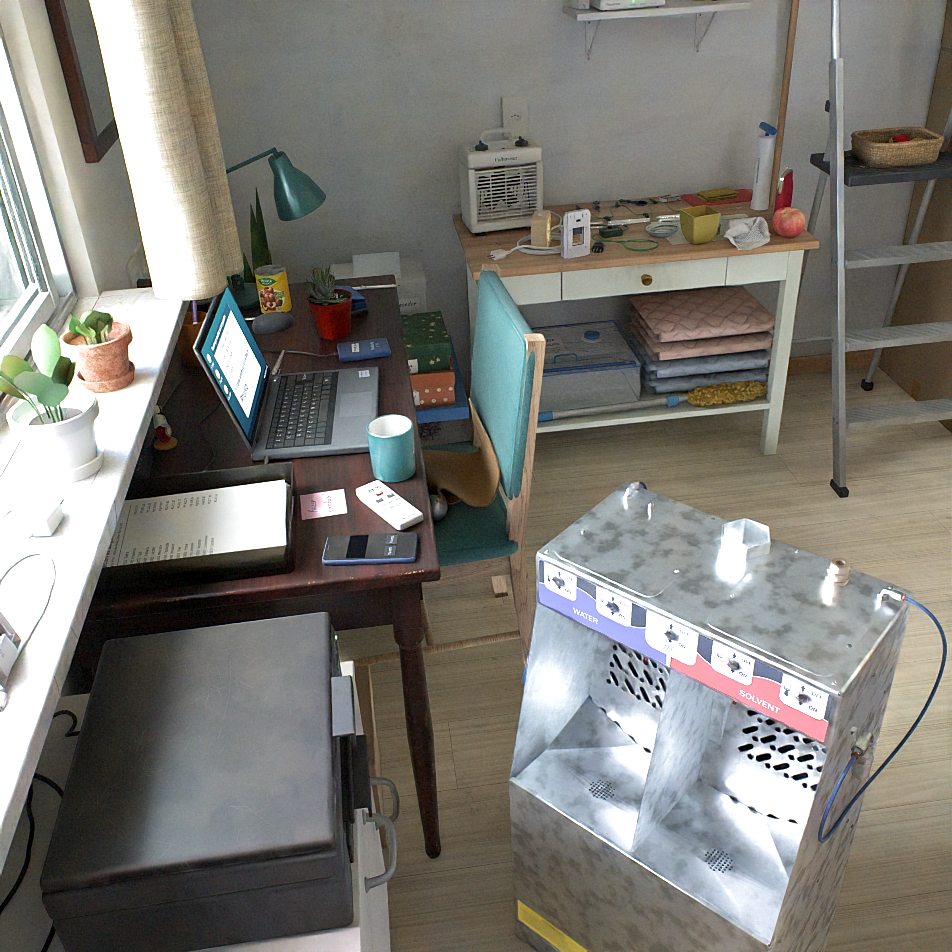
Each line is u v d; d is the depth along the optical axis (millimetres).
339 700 1210
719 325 2995
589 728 1639
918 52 3047
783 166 3187
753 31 2951
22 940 1138
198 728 1186
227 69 2820
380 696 2302
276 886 1073
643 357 3120
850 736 1248
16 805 911
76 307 1943
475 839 1952
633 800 1520
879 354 3368
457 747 2158
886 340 2809
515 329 1845
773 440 3107
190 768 1134
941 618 2440
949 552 2663
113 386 1607
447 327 3336
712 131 3096
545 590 1400
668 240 2788
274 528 1556
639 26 2902
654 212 3014
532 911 1687
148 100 1508
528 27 2864
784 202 2791
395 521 1573
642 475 3067
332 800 1088
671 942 1440
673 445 3213
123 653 1308
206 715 1204
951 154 2831
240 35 2777
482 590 2620
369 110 2929
